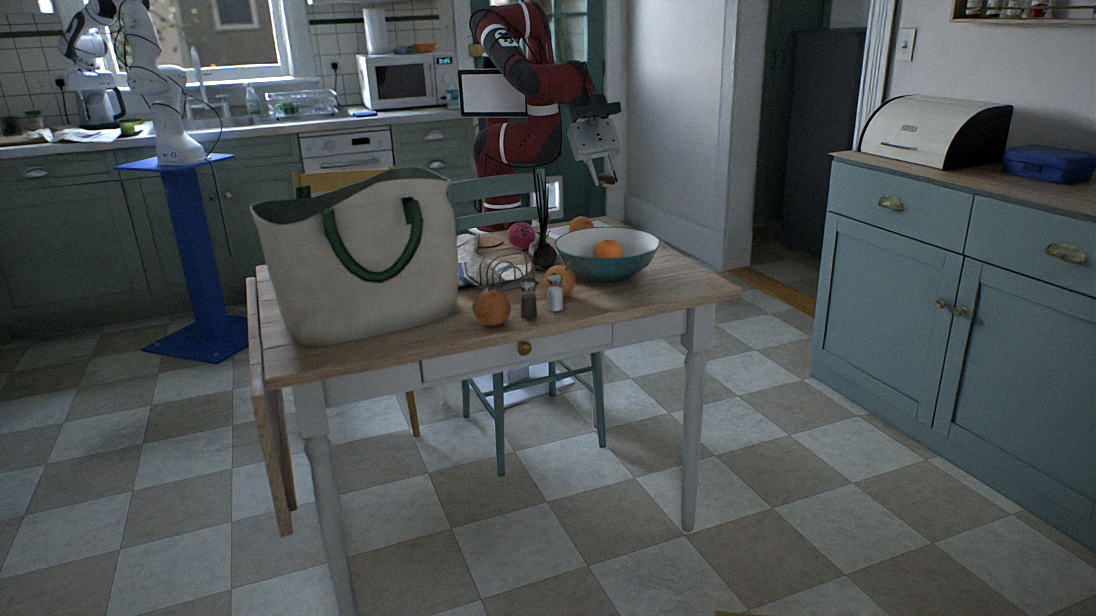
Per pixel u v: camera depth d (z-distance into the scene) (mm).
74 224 3380
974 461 2260
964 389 2235
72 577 2005
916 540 2024
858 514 2133
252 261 3727
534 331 1608
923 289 2315
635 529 2107
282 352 1533
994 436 2165
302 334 1542
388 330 1606
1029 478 2073
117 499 2324
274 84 3971
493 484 2329
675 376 2954
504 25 2196
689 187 4280
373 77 3797
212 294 3355
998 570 1909
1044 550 1971
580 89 1962
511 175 2507
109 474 2454
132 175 3392
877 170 2408
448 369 1639
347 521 2185
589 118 1930
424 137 3833
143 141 3334
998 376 2118
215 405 2865
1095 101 2143
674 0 4097
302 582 1957
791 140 4280
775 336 3269
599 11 4548
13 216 3282
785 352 3119
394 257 1571
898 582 1883
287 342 1579
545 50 2297
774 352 3122
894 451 2419
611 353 3168
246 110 4002
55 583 1986
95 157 3313
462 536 2105
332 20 4005
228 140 3490
